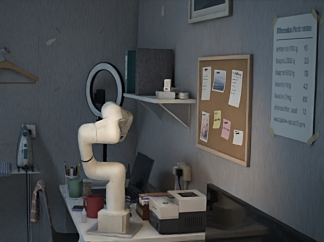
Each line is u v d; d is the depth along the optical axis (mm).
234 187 2158
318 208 1560
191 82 2659
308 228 1612
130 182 3055
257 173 1956
